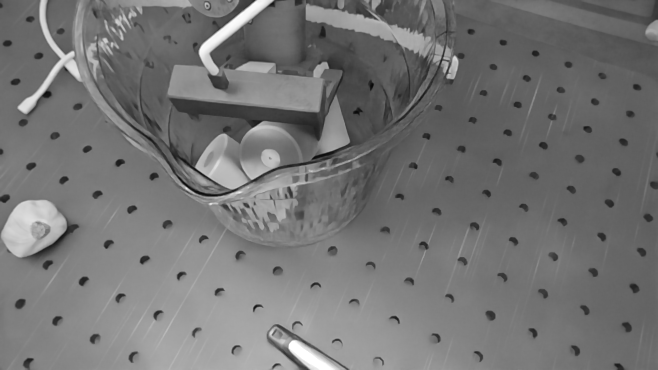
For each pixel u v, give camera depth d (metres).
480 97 0.700
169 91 0.388
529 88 0.708
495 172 0.652
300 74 0.429
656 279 0.598
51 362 0.542
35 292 0.573
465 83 0.709
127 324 0.561
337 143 0.592
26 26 0.728
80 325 0.559
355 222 0.618
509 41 0.742
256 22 0.423
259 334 0.560
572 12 1.729
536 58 0.730
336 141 0.591
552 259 0.618
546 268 0.600
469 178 0.647
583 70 0.724
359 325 0.567
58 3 0.748
